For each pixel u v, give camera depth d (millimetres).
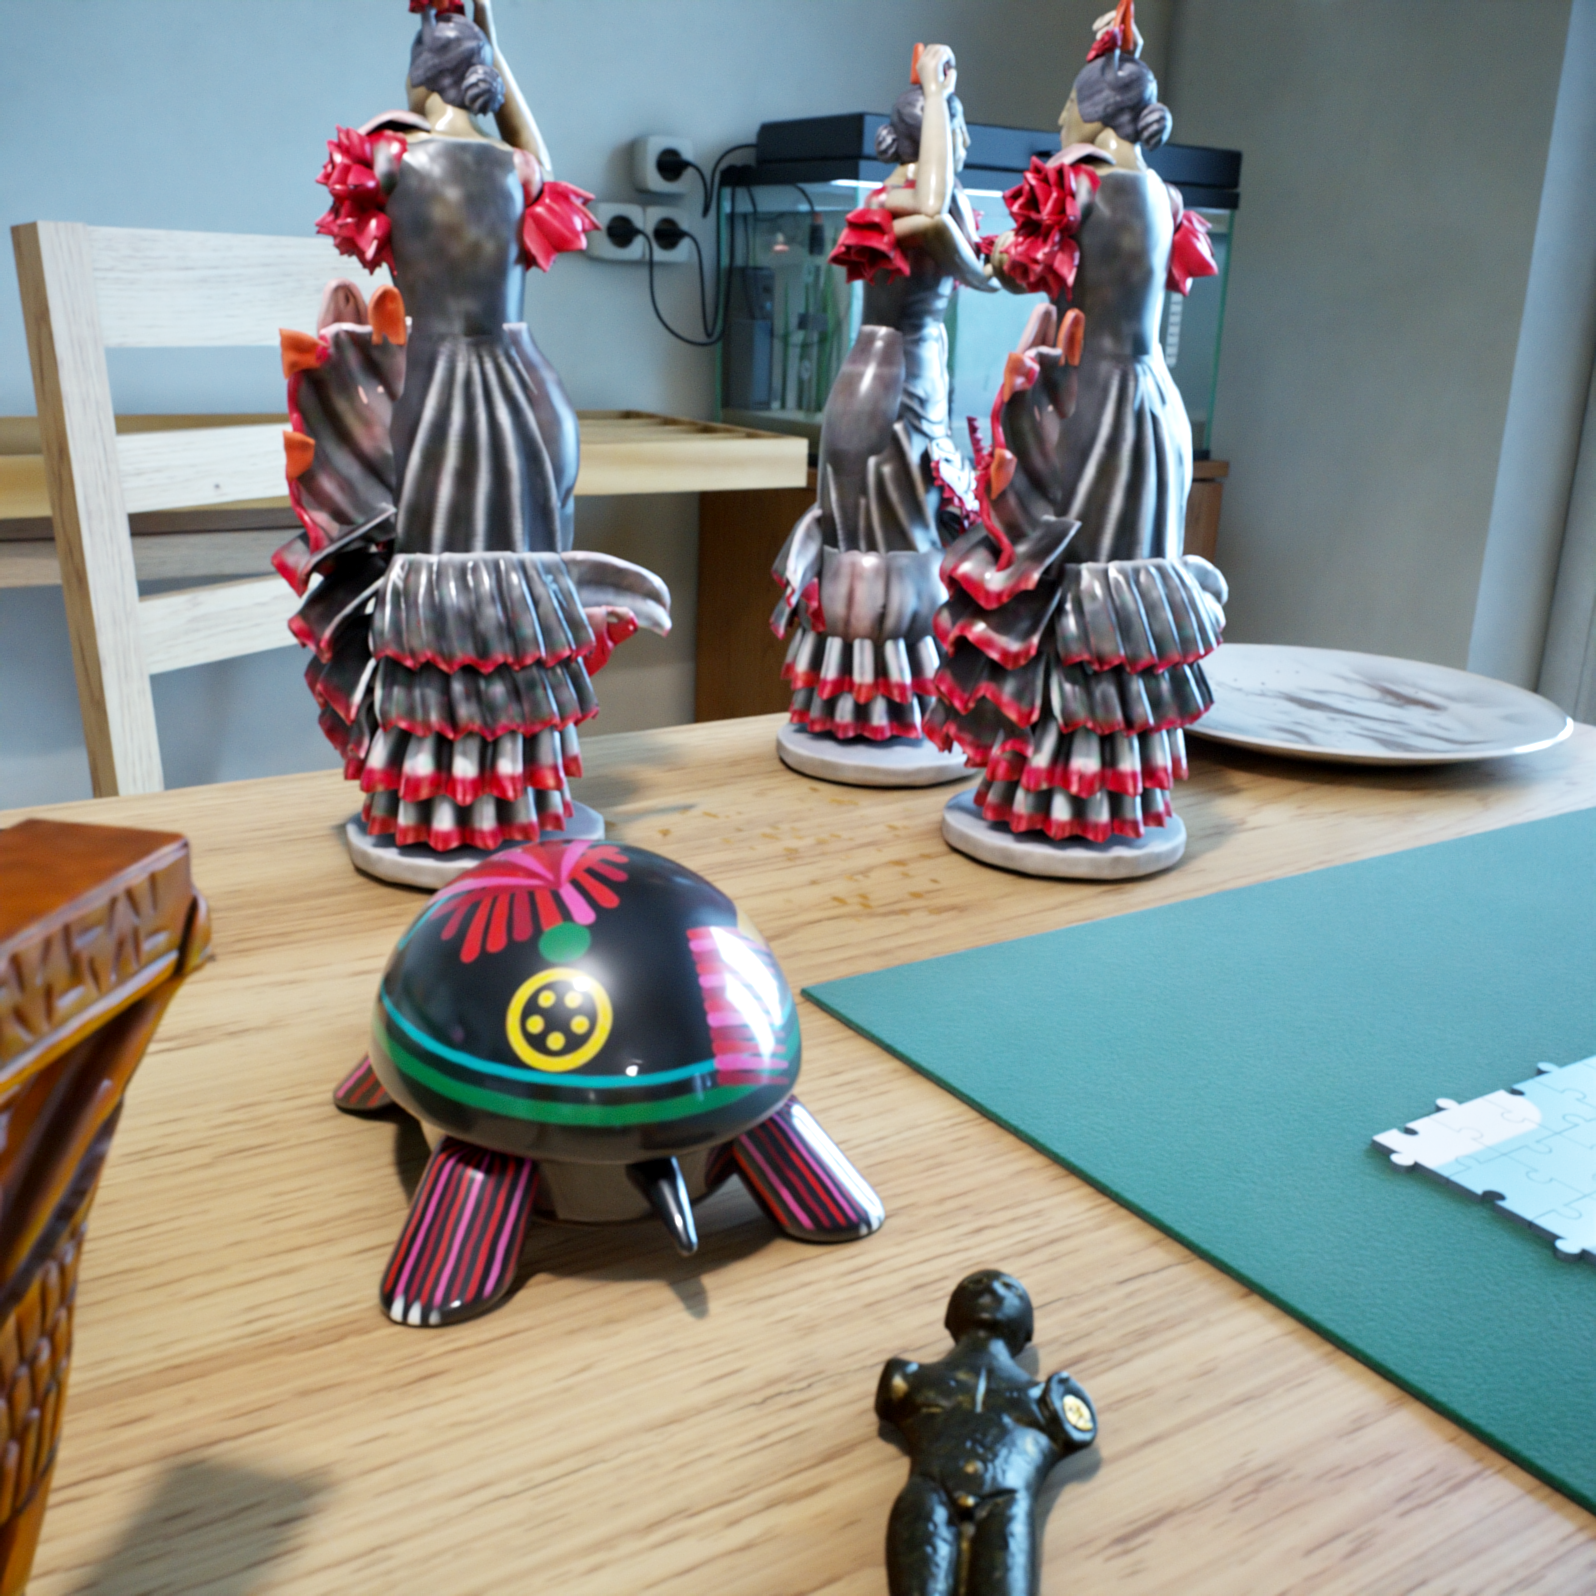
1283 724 724
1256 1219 339
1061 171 484
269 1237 324
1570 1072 404
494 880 331
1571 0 1944
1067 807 527
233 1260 317
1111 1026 425
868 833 576
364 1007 427
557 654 490
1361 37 2184
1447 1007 444
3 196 1703
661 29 2033
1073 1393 268
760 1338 299
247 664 1965
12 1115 196
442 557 482
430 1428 273
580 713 506
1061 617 506
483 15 475
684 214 2073
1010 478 495
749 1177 329
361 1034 412
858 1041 418
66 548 1120
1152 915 503
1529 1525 260
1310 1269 322
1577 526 2190
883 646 628
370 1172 349
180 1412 274
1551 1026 435
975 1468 246
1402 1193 351
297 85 1826
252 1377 284
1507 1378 291
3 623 1810
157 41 1741
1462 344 2119
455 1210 305
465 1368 288
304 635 487
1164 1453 273
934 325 610
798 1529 254
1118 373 505
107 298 1113
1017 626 509
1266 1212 341
